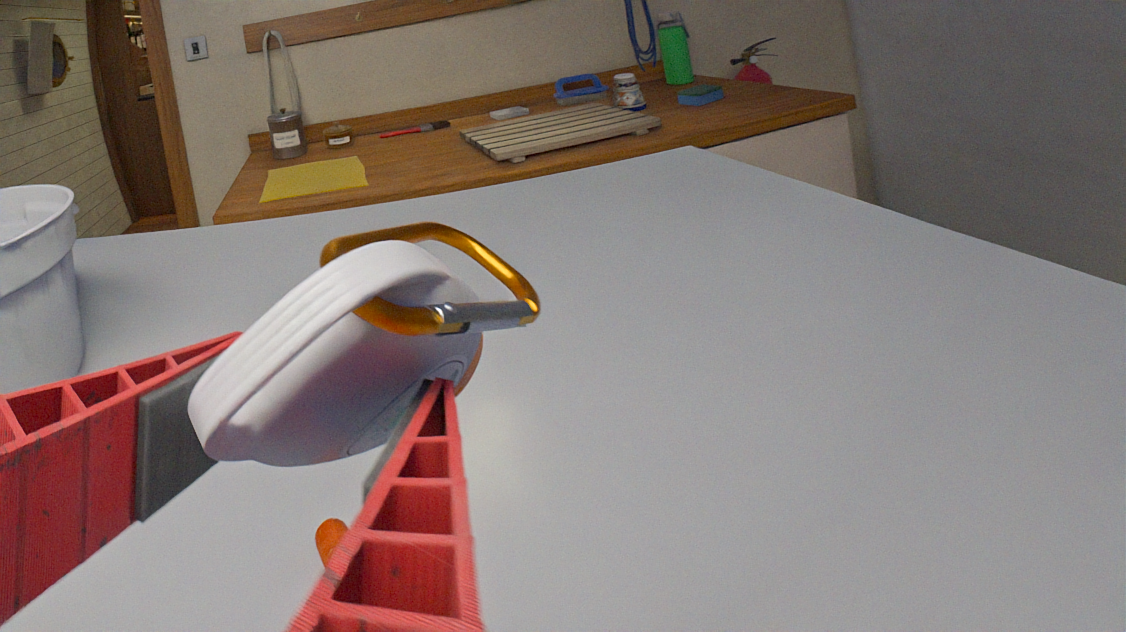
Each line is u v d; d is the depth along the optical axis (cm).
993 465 22.7
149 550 28.7
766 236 47.8
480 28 154.8
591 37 149.0
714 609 19.2
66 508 5.2
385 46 159.3
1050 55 90.7
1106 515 21.3
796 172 87.6
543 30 151.6
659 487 25.4
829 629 18.3
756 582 19.8
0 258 42.7
